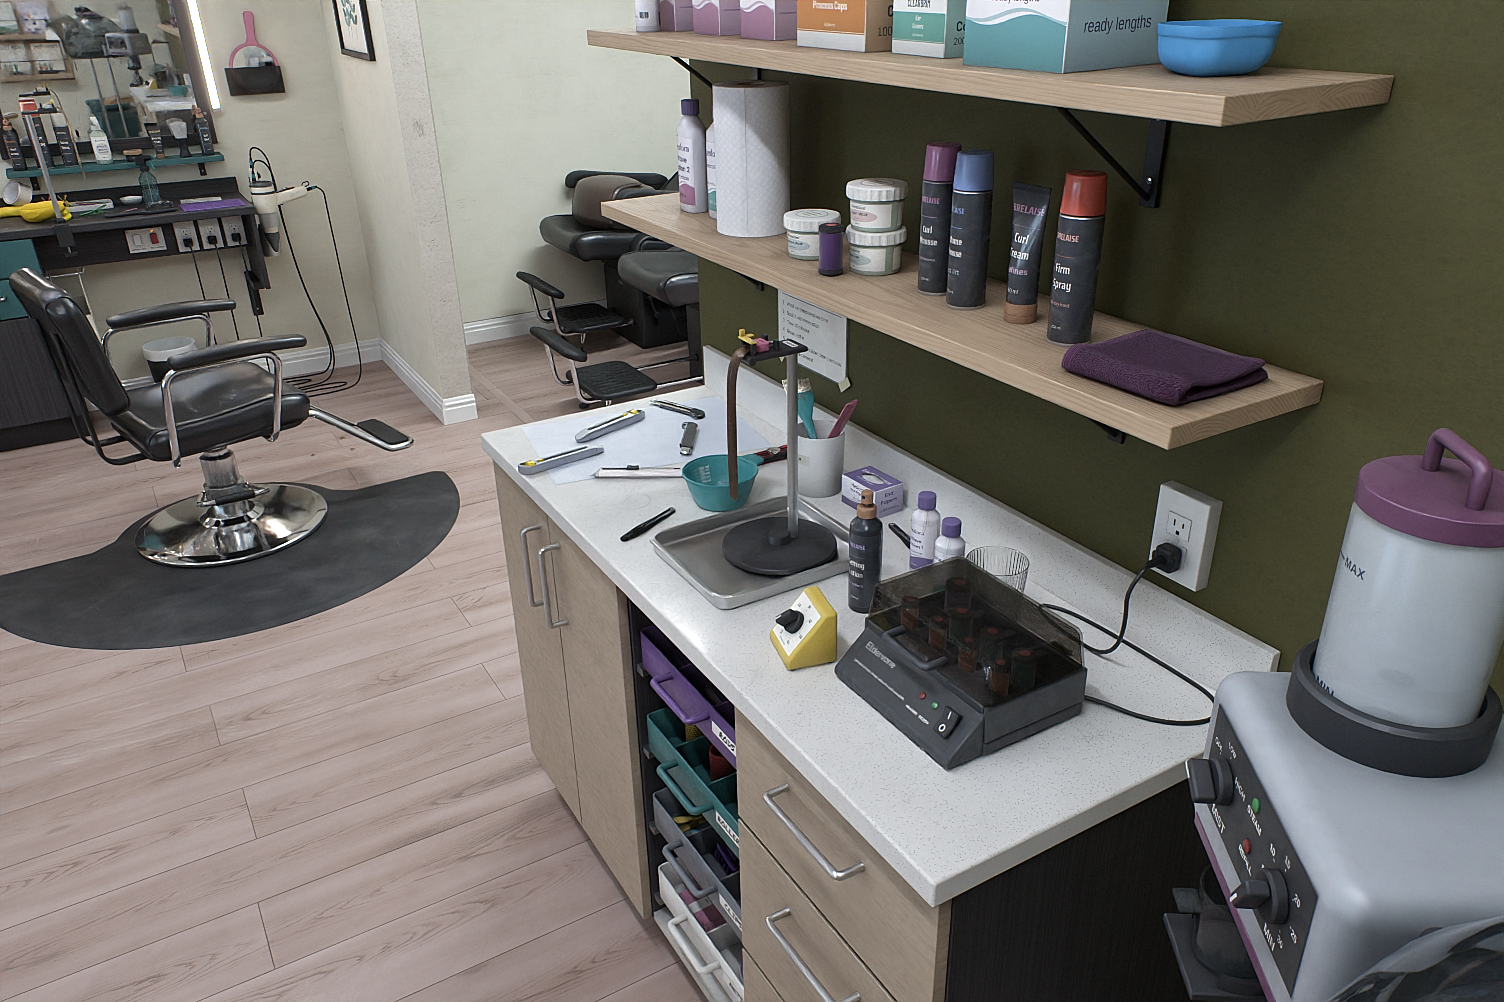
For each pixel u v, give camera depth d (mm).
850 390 1974
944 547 1553
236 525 3708
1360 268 1128
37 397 4383
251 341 3353
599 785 2144
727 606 1589
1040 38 1159
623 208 2076
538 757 2520
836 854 1330
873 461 1936
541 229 5368
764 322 2177
